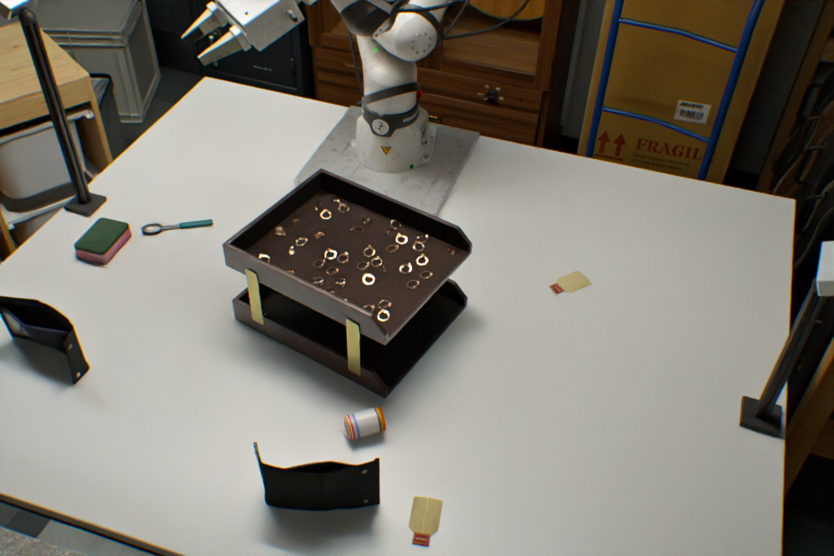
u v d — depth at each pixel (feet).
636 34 8.828
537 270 5.477
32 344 4.905
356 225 5.024
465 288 5.335
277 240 4.927
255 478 4.281
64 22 11.066
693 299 5.317
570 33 9.710
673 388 4.784
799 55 9.792
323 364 4.822
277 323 4.847
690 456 4.452
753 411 4.633
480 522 4.133
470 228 5.772
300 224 5.040
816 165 8.524
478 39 10.127
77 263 5.415
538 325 5.114
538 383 4.782
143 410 4.577
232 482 4.262
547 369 4.860
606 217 5.897
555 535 4.095
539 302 5.260
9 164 7.330
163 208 5.844
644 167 9.803
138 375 4.753
